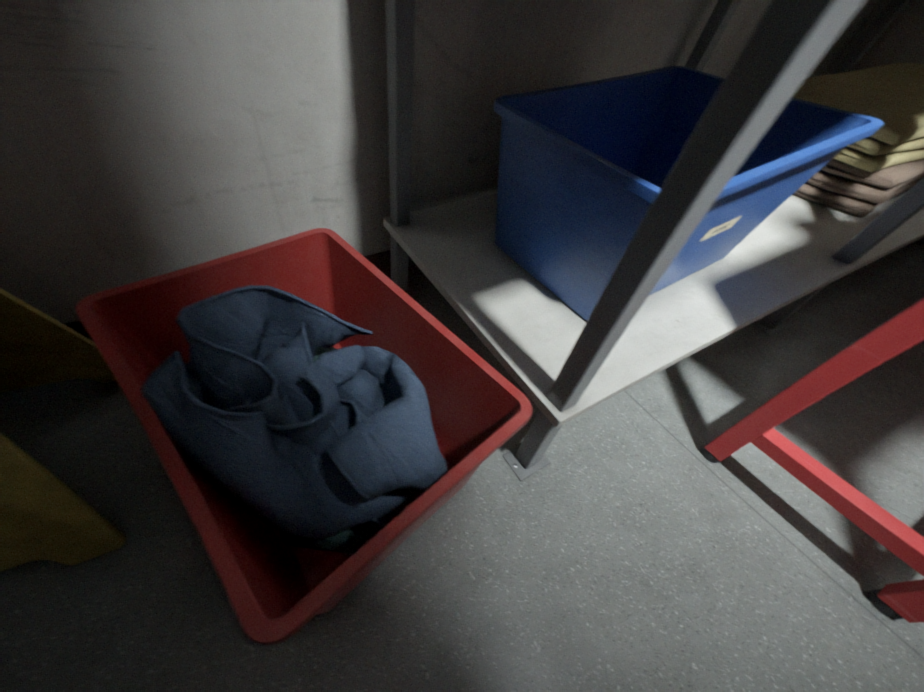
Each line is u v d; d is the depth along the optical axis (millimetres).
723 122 321
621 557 702
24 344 663
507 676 583
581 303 751
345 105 765
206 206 761
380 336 781
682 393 963
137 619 589
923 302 536
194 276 663
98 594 605
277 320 591
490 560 674
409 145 797
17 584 610
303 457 510
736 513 781
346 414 551
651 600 666
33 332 646
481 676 579
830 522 794
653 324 781
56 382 815
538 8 844
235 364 475
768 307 851
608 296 463
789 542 759
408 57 692
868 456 903
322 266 817
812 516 797
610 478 796
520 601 641
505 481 767
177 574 624
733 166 343
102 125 626
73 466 715
